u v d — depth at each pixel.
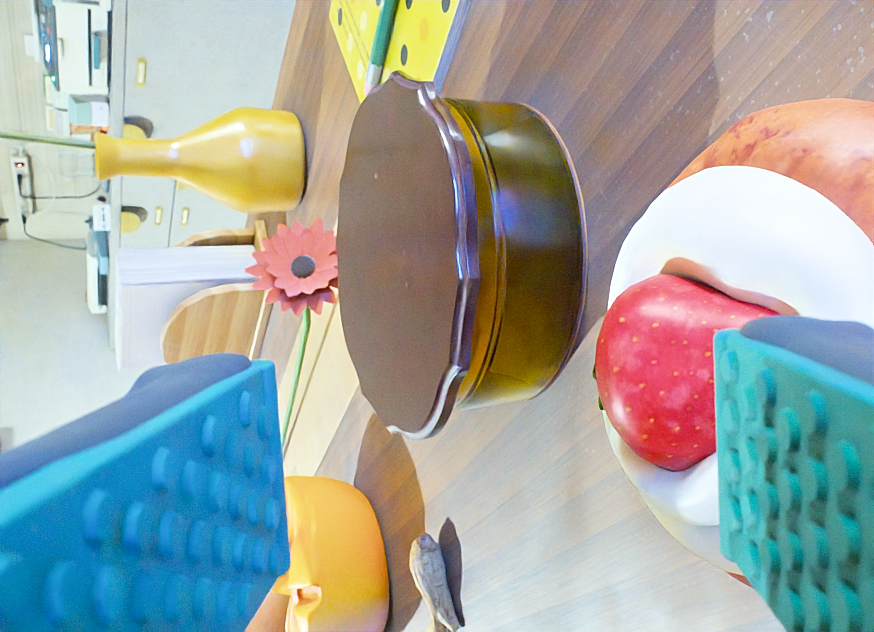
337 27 0.423
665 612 0.212
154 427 0.052
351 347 0.295
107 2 1.809
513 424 0.282
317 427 0.513
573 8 0.238
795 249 0.096
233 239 0.619
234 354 0.073
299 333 0.543
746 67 0.179
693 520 0.112
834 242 0.095
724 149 0.123
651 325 0.110
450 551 0.336
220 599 0.061
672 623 0.210
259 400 0.073
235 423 0.066
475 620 0.317
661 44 0.204
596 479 0.238
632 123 0.215
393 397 0.258
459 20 0.301
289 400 0.534
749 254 0.101
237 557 0.064
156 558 0.051
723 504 0.072
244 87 2.078
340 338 0.459
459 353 0.217
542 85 0.255
